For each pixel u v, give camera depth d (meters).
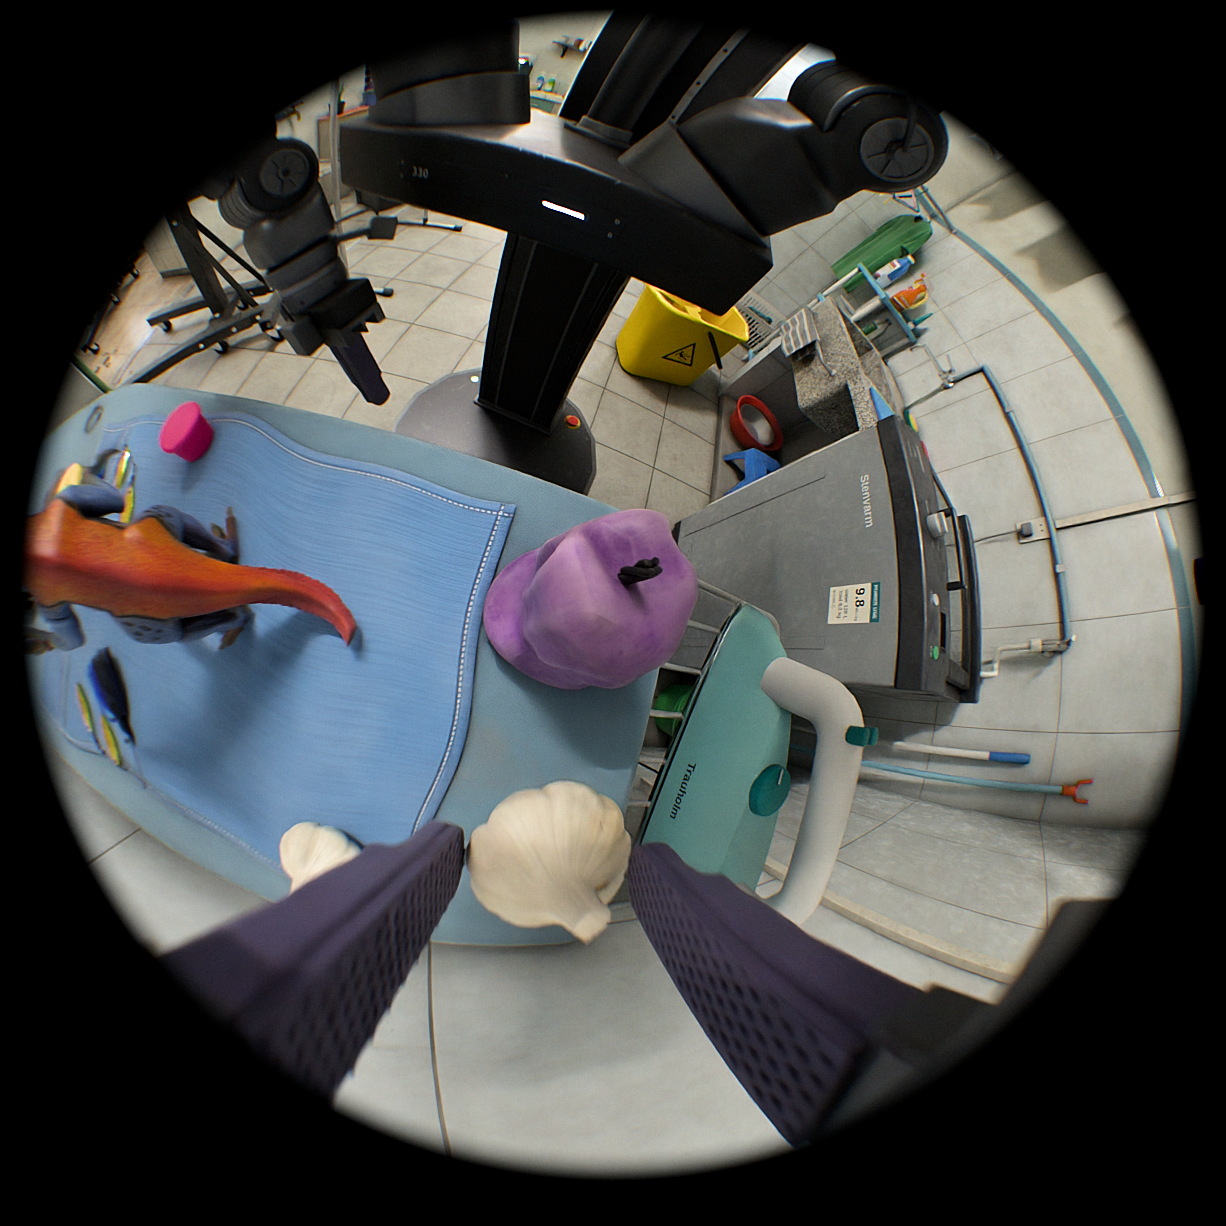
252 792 0.109
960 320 0.597
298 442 0.148
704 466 1.412
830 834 0.138
